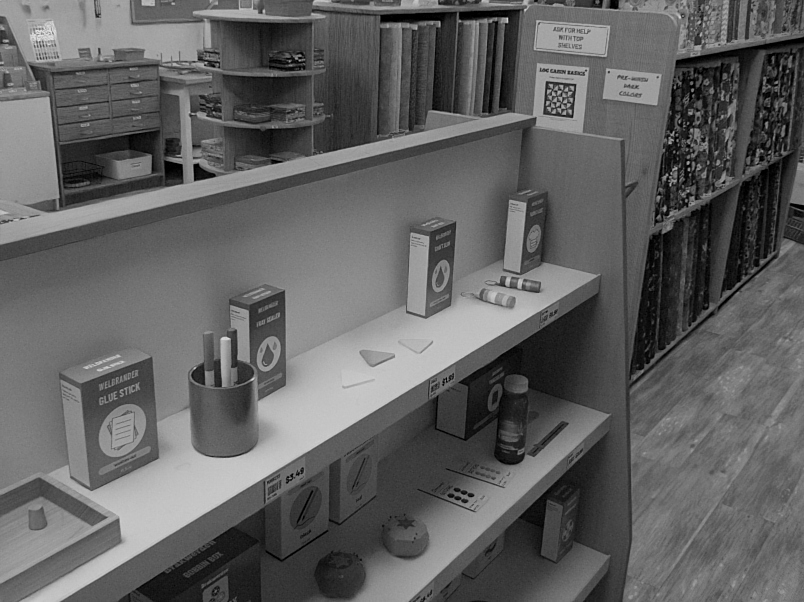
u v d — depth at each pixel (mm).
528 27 3400
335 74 4678
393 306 1473
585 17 3257
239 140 4307
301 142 4390
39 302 916
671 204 3579
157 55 6777
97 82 5943
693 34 3294
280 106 4233
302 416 1122
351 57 4586
